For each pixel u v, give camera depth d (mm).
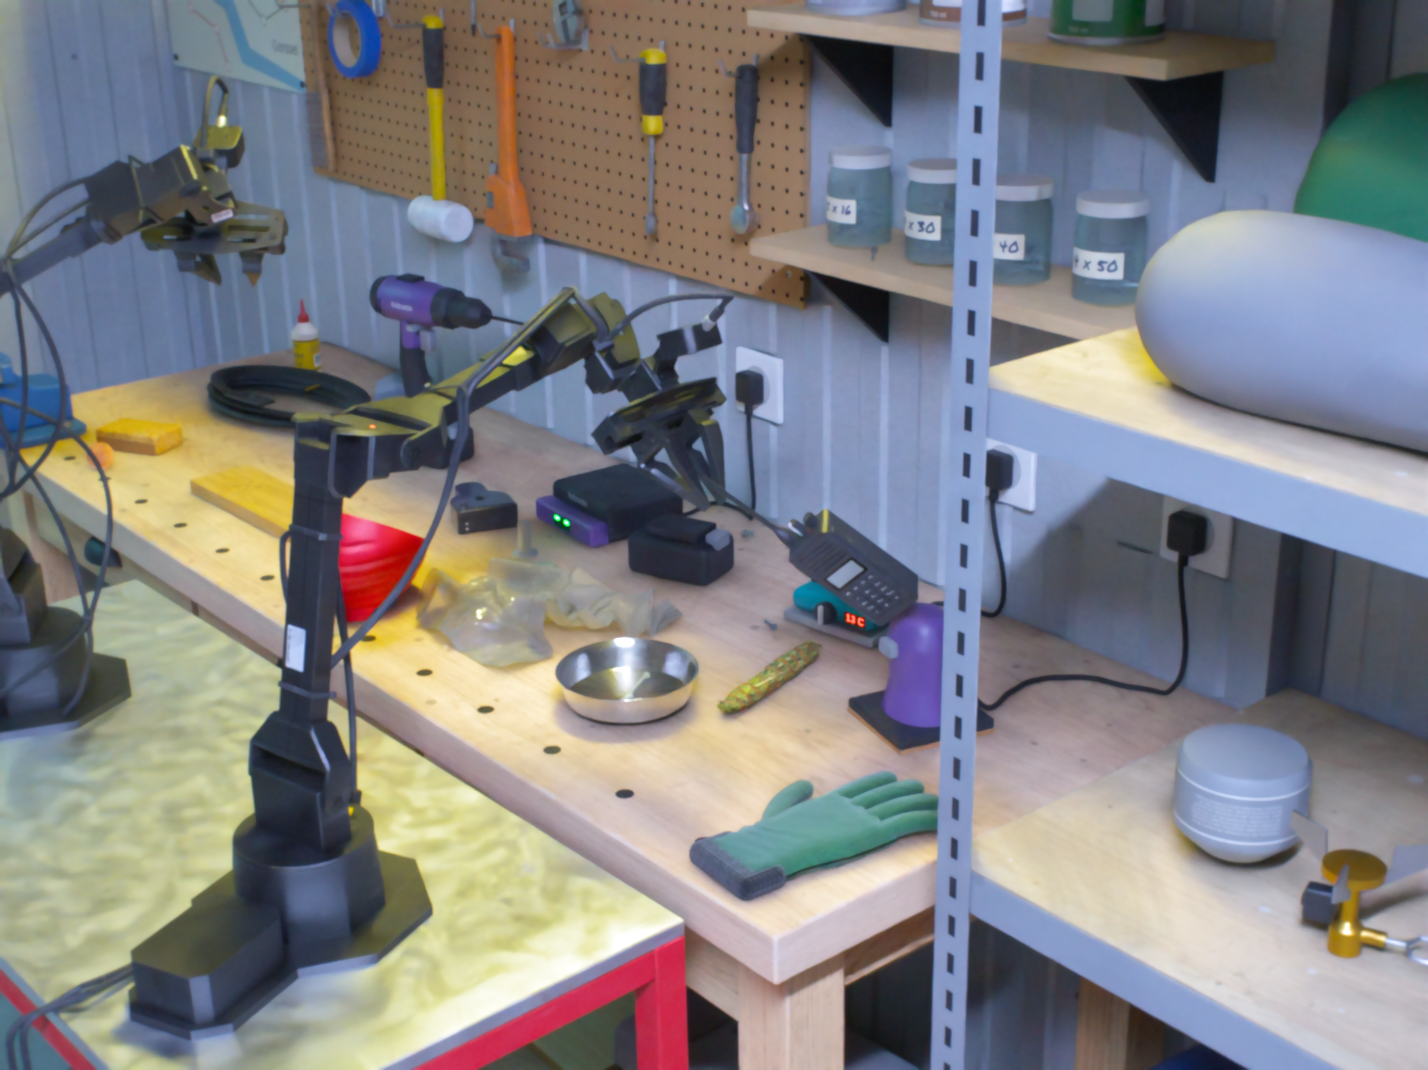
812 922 1669
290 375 3071
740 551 2446
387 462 1640
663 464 1858
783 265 2369
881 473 2354
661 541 2350
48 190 3505
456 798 1940
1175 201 1921
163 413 3015
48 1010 1615
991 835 1697
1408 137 1466
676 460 1826
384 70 2970
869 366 2320
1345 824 1704
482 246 2924
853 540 1873
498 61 2679
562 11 2544
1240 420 1398
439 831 1881
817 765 1922
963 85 1427
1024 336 2124
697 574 2333
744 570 2388
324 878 1676
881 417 2328
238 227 2090
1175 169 1910
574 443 2846
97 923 1741
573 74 2600
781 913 1677
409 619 2269
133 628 2340
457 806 1925
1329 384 1307
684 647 2184
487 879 1798
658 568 2360
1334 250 1325
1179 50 1749
